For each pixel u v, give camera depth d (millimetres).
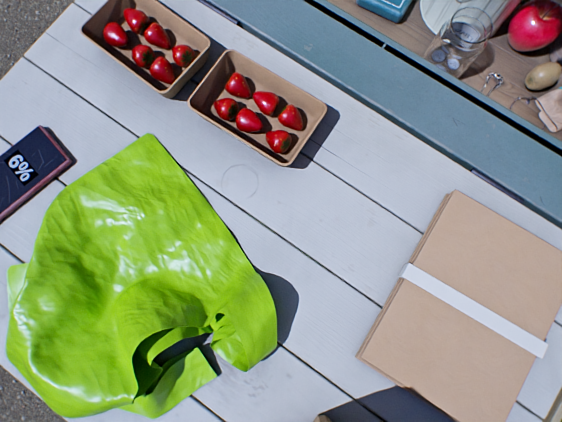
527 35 599
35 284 420
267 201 500
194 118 524
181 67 536
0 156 503
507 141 517
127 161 503
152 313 412
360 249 487
